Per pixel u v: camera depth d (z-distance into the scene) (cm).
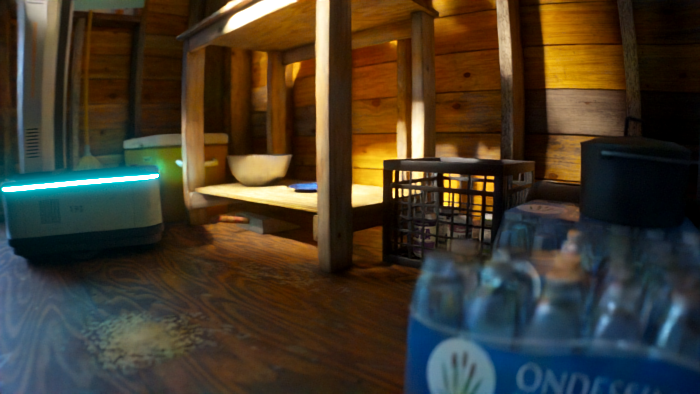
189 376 47.2
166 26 221.9
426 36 118.7
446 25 135.5
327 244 92.9
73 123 172.5
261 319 67.4
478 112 132.4
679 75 83.0
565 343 28.5
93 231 94.2
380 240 126.6
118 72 201.7
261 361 53.0
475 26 127.8
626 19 80.6
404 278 89.8
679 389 21.8
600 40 98.7
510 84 108.9
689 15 78.1
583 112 107.1
